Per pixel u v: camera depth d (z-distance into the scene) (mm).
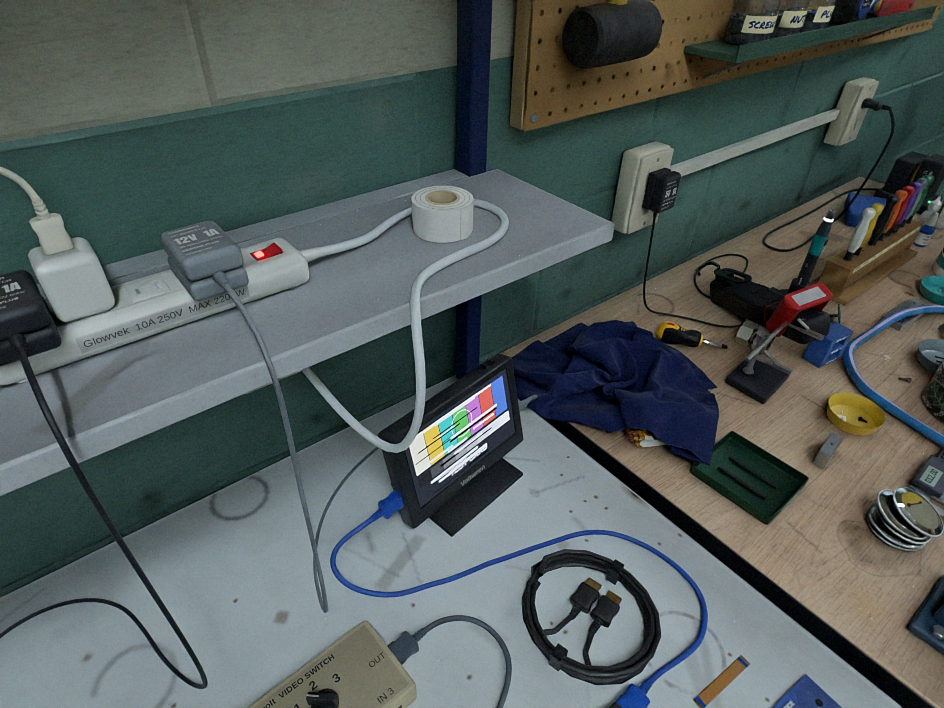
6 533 547
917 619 555
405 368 776
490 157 685
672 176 814
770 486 688
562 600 576
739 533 639
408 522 614
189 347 392
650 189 831
